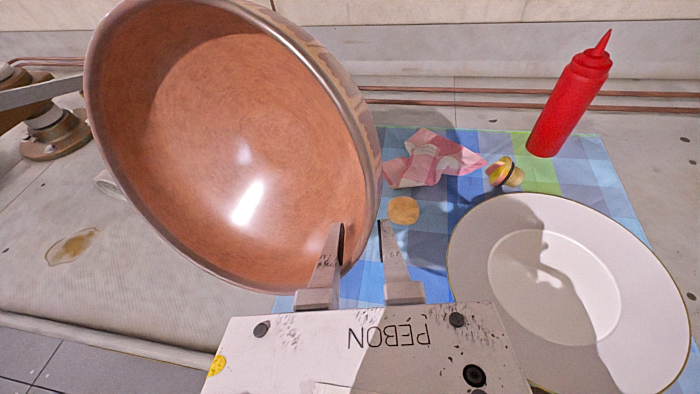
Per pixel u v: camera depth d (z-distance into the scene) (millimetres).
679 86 605
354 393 102
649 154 508
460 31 637
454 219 466
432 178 493
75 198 574
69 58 840
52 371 951
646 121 555
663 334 331
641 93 525
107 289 450
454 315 119
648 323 342
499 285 391
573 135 550
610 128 553
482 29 626
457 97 652
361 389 103
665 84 613
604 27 584
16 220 553
